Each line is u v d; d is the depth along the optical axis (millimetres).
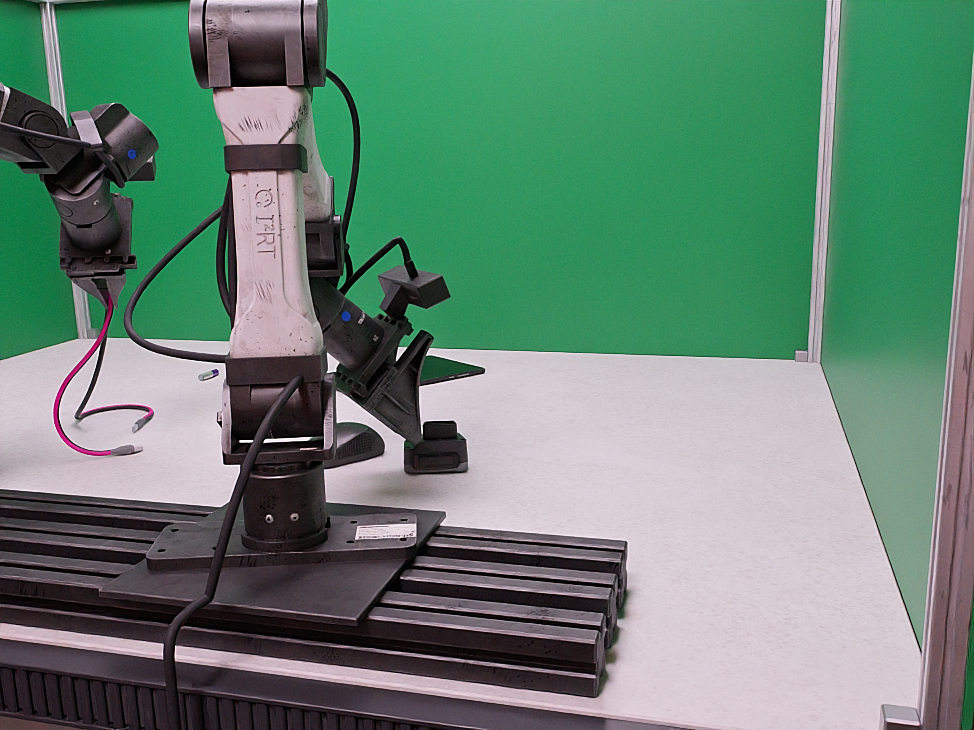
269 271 692
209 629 674
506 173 1627
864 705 592
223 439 702
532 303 1664
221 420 708
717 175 1538
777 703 597
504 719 591
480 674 623
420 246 1695
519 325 1679
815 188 1504
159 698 644
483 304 1688
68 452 1150
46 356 1732
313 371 700
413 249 1700
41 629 713
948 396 511
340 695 622
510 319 1681
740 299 1571
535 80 1580
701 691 612
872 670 632
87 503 863
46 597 705
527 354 1657
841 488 971
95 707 664
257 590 664
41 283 1799
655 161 1558
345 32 1647
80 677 657
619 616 713
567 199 1609
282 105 677
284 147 680
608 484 998
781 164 1509
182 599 654
